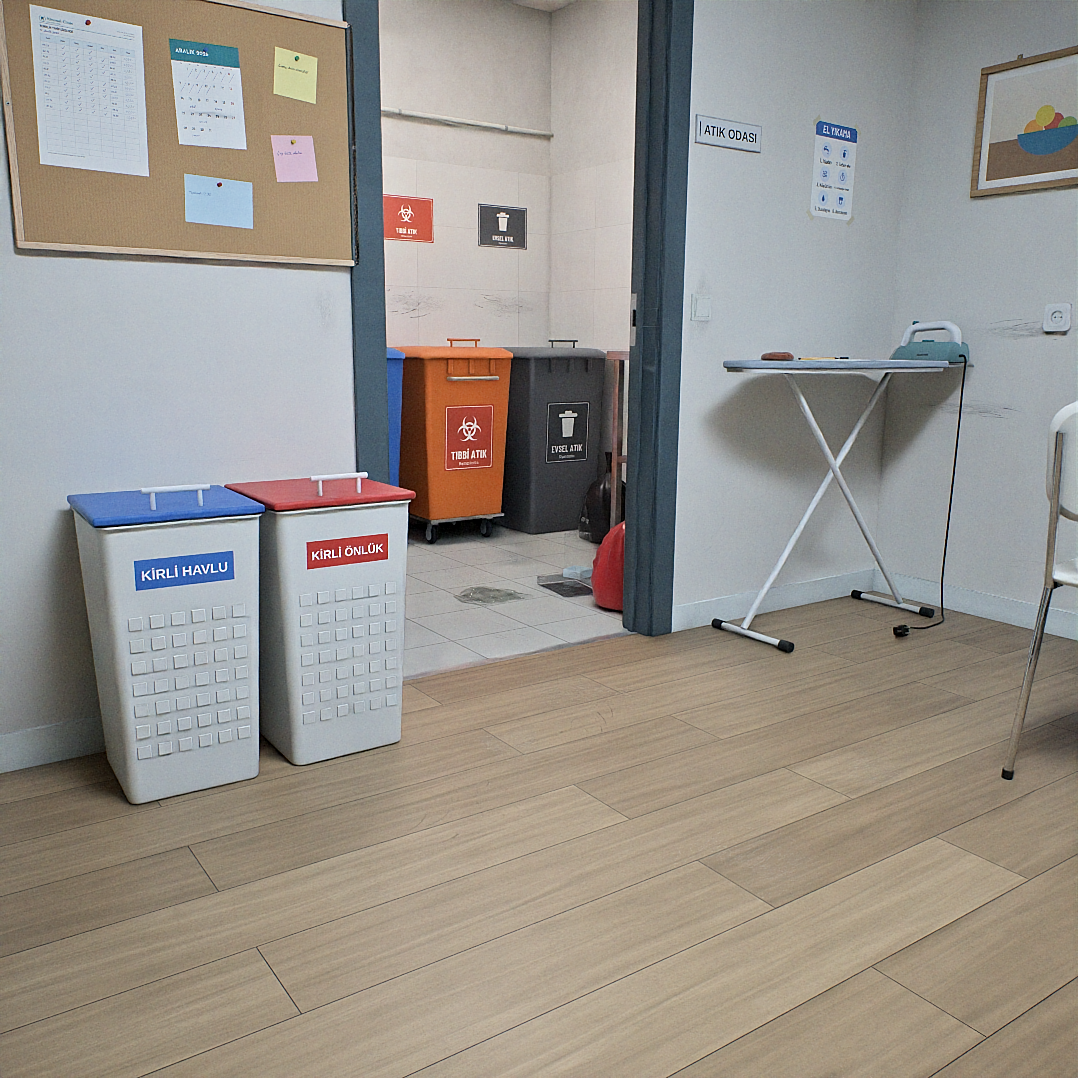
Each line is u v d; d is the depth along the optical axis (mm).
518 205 5162
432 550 4488
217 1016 1377
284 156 2265
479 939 1560
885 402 3684
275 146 2249
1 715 2137
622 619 3301
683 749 2299
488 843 1859
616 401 4268
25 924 1590
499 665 2890
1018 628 3312
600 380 4903
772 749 2303
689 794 2069
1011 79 3164
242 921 1603
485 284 5130
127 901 1658
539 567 4163
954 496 3498
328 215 2347
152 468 2229
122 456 2188
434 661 2921
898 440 3662
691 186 2980
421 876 1743
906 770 2194
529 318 5319
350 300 2428
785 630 3268
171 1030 1348
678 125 2890
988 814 1990
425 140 4807
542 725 2437
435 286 4970
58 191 2019
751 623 3347
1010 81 3167
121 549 1877
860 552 3751
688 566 3244
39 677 2168
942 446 3516
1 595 2097
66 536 2151
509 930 1584
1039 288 3171
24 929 1577
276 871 1755
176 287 2193
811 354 3408
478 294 5117
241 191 2224
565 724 2445
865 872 1767
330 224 2354
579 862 1794
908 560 3682
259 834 1887
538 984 1451
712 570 3311
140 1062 1288
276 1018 1374
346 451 2489
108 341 2132
